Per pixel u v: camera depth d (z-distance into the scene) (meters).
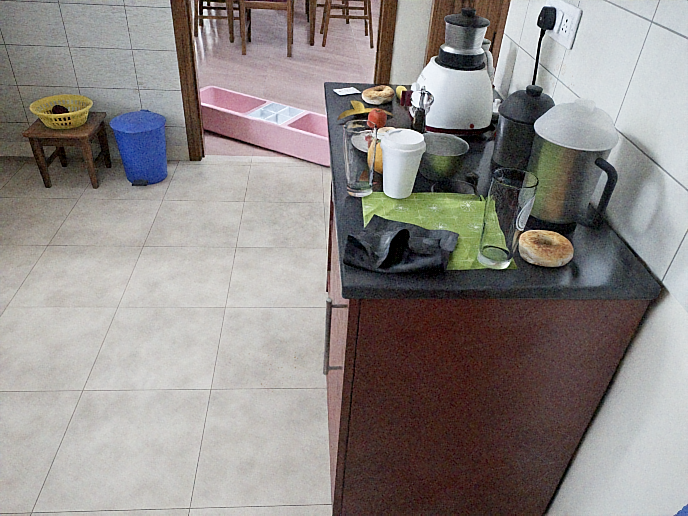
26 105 2.818
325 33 5.033
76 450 1.551
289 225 2.569
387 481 1.253
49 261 2.248
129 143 2.648
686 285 0.884
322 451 1.592
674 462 0.920
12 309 2.005
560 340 1.013
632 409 1.037
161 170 2.812
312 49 5.012
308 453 1.584
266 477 1.515
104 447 1.564
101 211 2.579
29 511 1.402
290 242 2.455
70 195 2.681
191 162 3.039
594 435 1.170
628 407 1.050
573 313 0.974
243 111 3.499
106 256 2.296
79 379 1.758
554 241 0.982
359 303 0.931
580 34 1.229
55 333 1.918
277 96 3.965
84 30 2.624
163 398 1.715
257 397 1.738
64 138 2.588
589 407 1.136
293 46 5.059
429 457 1.207
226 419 1.664
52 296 2.074
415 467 1.227
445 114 1.345
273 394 1.752
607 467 1.119
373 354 1.004
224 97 3.522
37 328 1.933
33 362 1.805
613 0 1.099
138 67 2.741
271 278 2.237
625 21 1.058
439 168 1.163
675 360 0.920
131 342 1.903
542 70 1.422
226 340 1.936
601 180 1.137
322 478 1.522
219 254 2.352
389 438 1.158
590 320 0.987
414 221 1.061
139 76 2.767
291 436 1.628
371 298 0.906
